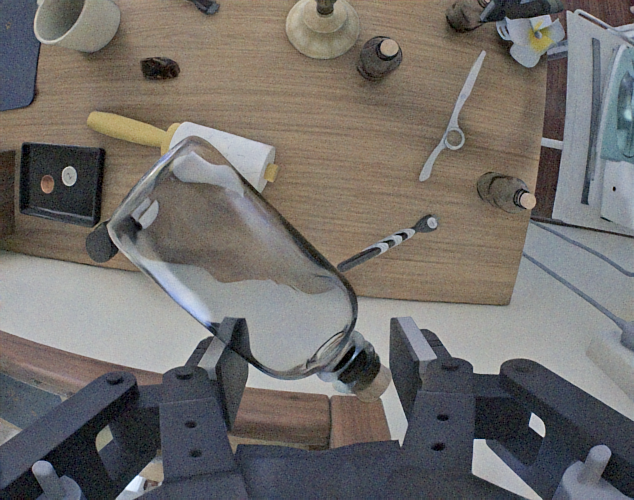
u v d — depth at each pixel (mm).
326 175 446
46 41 301
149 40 396
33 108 407
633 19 1142
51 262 459
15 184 433
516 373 85
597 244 1068
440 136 436
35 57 382
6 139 415
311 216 458
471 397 70
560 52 951
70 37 311
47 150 420
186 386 87
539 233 1097
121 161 434
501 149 441
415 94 423
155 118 422
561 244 977
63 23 348
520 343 395
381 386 128
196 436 61
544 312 487
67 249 461
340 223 461
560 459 62
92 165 429
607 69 446
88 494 61
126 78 407
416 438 59
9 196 424
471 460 51
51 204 440
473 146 440
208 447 58
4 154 394
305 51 401
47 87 401
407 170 446
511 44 405
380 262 475
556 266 737
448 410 67
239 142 387
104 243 342
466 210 460
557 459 63
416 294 487
